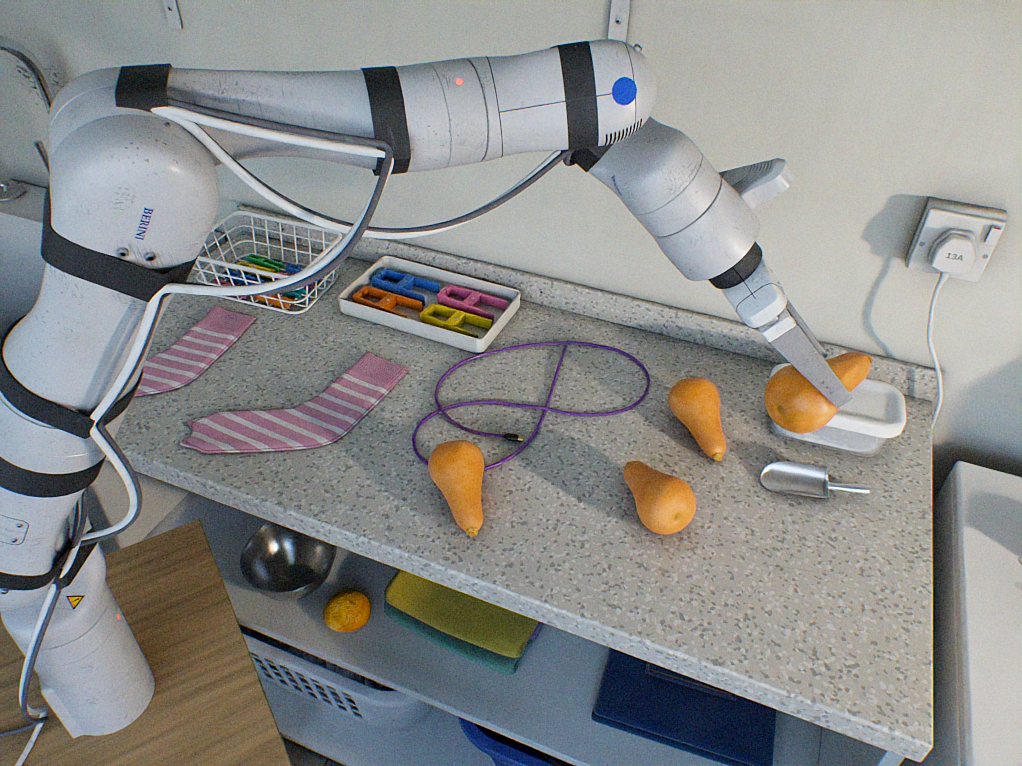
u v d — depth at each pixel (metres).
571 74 0.522
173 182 0.442
